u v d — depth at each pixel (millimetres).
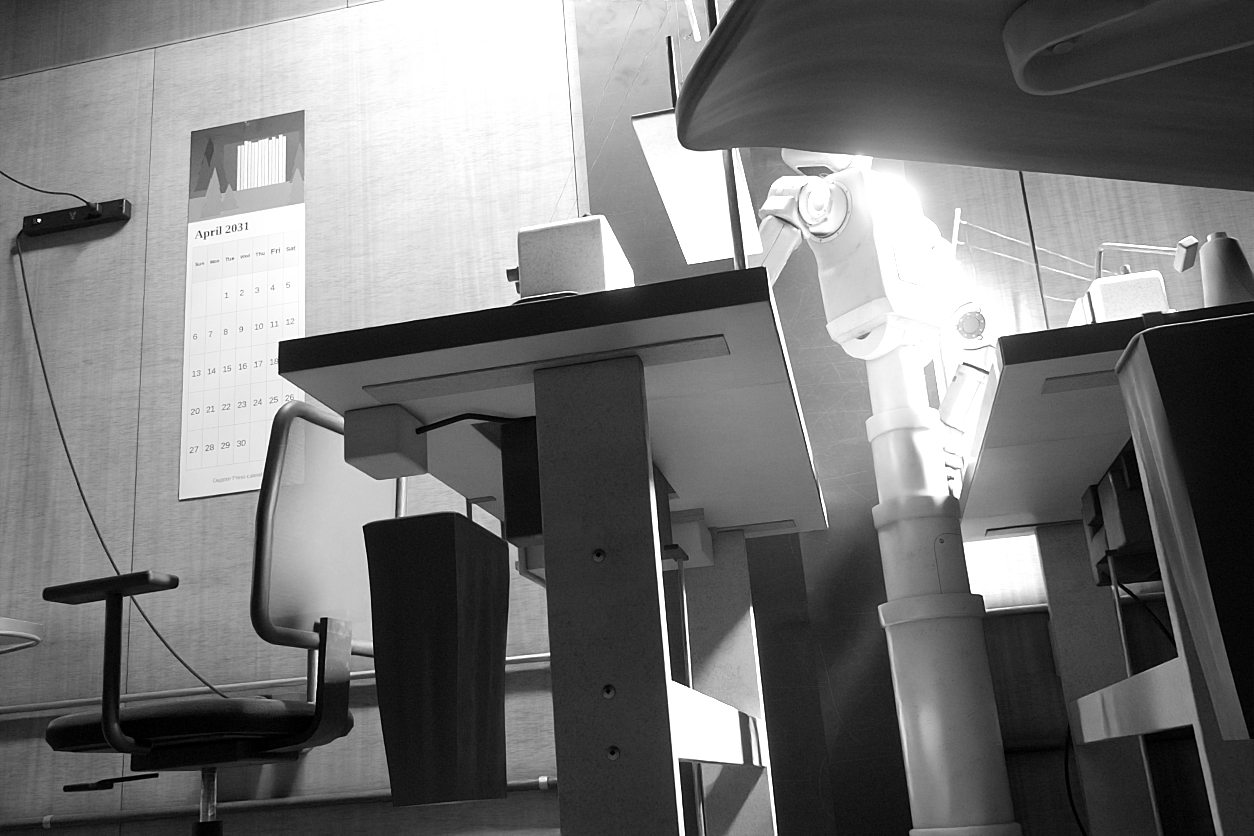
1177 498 1275
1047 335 1474
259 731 2134
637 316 1249
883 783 2266
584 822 1205
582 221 1680
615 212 2974
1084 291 2769
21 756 3024
